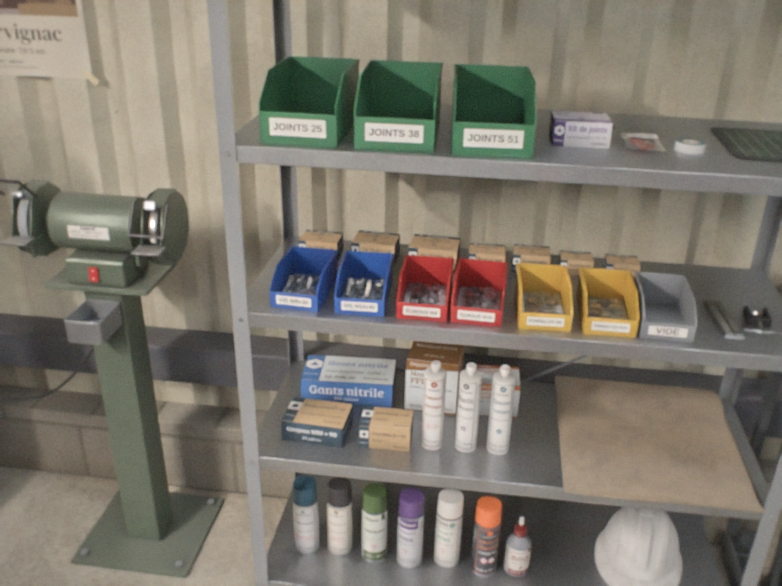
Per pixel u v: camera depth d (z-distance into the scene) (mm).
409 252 1845
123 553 2213
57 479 2507
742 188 1390
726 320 1630
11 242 1792
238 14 1943
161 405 2457
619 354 1571
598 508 2265
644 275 1693
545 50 1861
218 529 2324
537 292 1744
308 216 2136
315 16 1918
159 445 2198
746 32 1820
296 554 2081
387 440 1839
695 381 2146
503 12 1870
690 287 1627
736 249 2015
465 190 2058
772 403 2014
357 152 1458
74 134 2120
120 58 2018
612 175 1412
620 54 1842
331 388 1994
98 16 2007
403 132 1451
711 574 2045
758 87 1849
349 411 1889
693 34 1801
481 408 1972
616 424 1948
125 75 2027
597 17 1825
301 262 1792
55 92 2076
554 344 1581
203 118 2051
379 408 1893
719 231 2033
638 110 1923
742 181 1385
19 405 2439
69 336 1831
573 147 1520
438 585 1996
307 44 1931
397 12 1891
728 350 1545
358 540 2132
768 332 1591
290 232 2029
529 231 2069
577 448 1854
